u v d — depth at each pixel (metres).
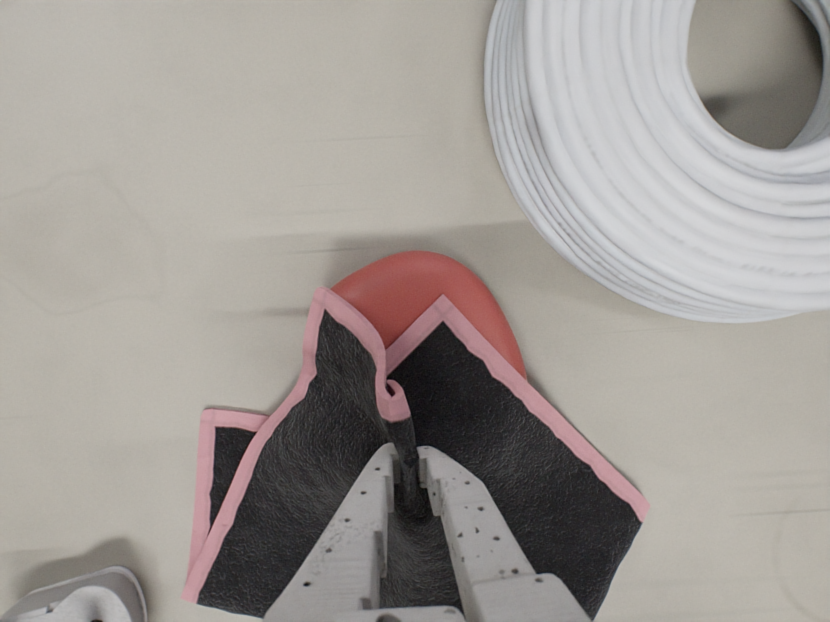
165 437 0.219
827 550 0.230
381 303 0.199
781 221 0.160
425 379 0.199
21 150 0.209
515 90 0.174
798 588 0.231
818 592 0.232
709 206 0.160
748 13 0.212
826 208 0.163
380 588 0.203
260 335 0.217
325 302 0.183
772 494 0.228
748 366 0.223
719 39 0.213
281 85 0.210
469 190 0.215
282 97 0.210
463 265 0.205
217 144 0.211
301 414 0.202
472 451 0.202
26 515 0.220
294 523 0.213
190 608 0.225
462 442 0.201
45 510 0.220
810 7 0.195
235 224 0.213
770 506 0.228
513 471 0.213
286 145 0.211
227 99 0.209
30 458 0.218
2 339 0.214
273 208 0.213
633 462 0.225
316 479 0.196
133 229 0.212
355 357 0.178
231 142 0.211
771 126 0.216
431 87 0.211
